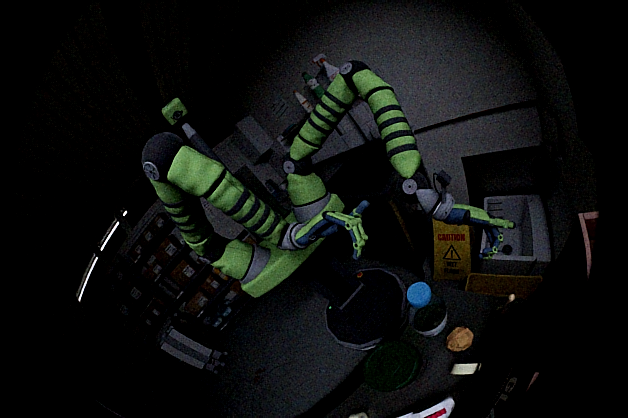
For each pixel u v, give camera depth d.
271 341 1.346
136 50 0.402
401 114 0.315
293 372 0.908
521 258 0.302
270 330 1.498
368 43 0.639
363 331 0.768
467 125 0.593
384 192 0.702
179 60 0.845
